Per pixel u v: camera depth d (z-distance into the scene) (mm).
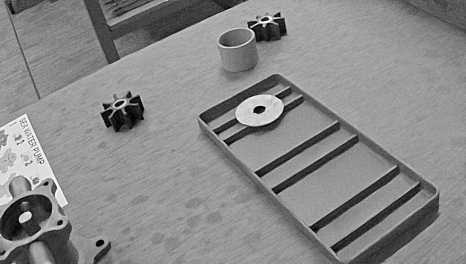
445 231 401
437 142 478
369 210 432
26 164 592
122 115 601
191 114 596
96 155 576
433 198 410
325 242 418
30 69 2769
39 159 593
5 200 550
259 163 506
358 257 388
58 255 424
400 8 677
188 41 726
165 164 540
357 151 489
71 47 2848
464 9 587
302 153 503
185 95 627
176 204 493
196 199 493
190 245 452
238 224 459
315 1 738
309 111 548
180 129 579
